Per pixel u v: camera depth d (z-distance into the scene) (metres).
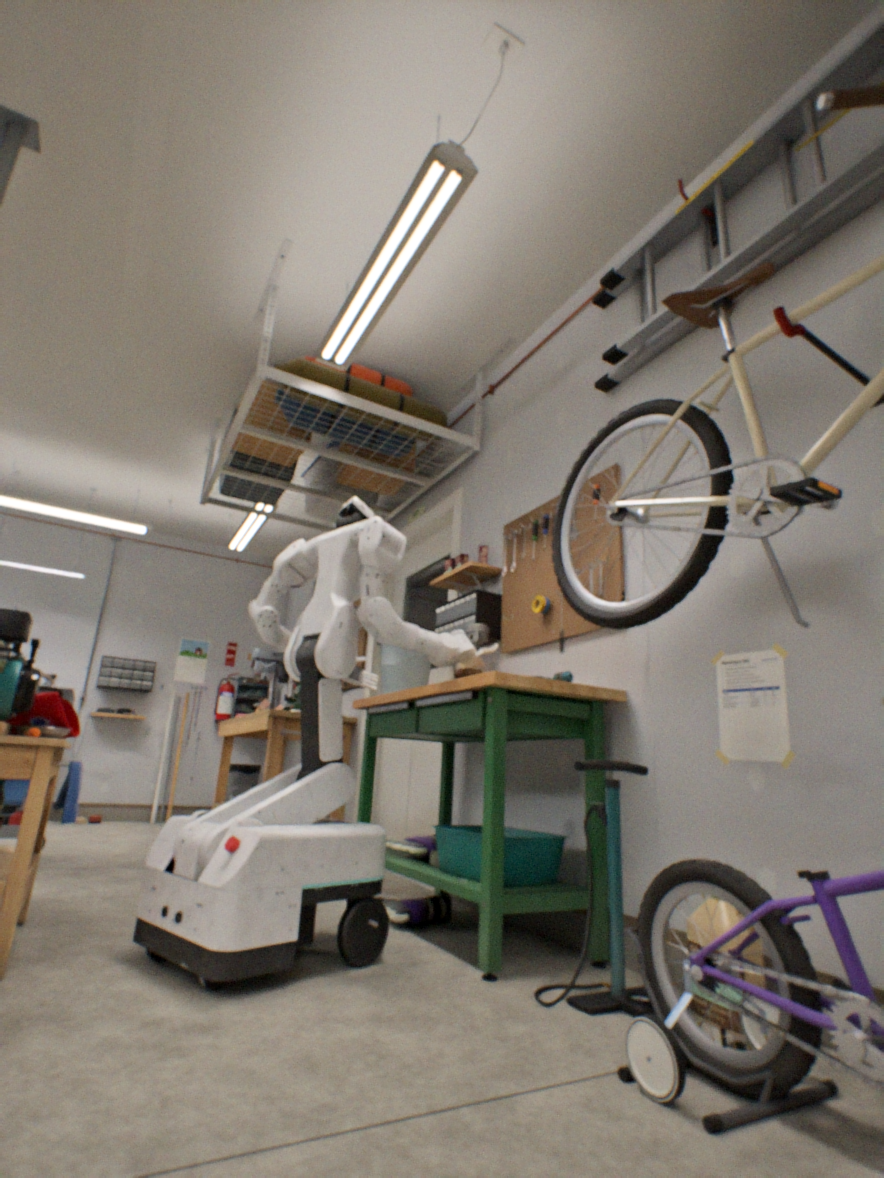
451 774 2.943
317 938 2.073
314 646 2.083
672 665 2.010
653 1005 1.319
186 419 4.174
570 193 2.422
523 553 2.780
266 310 2.918
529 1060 1.256
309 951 1.920
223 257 2.822
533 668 2.662
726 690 1.819
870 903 1.398
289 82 2.086
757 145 1.944
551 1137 0.988
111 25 1.953
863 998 0.975
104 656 5.676
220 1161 0.881
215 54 2.016
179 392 3.873
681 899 1.333
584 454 1.985
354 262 2.809
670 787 1.930
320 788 1.951
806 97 1.803
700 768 1.848
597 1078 1.195
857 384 1.643
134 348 3.480
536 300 2.970
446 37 1.934
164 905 1.692
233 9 1.893
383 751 4.090
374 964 1.827
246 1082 1.105
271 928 1.578
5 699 1.768
